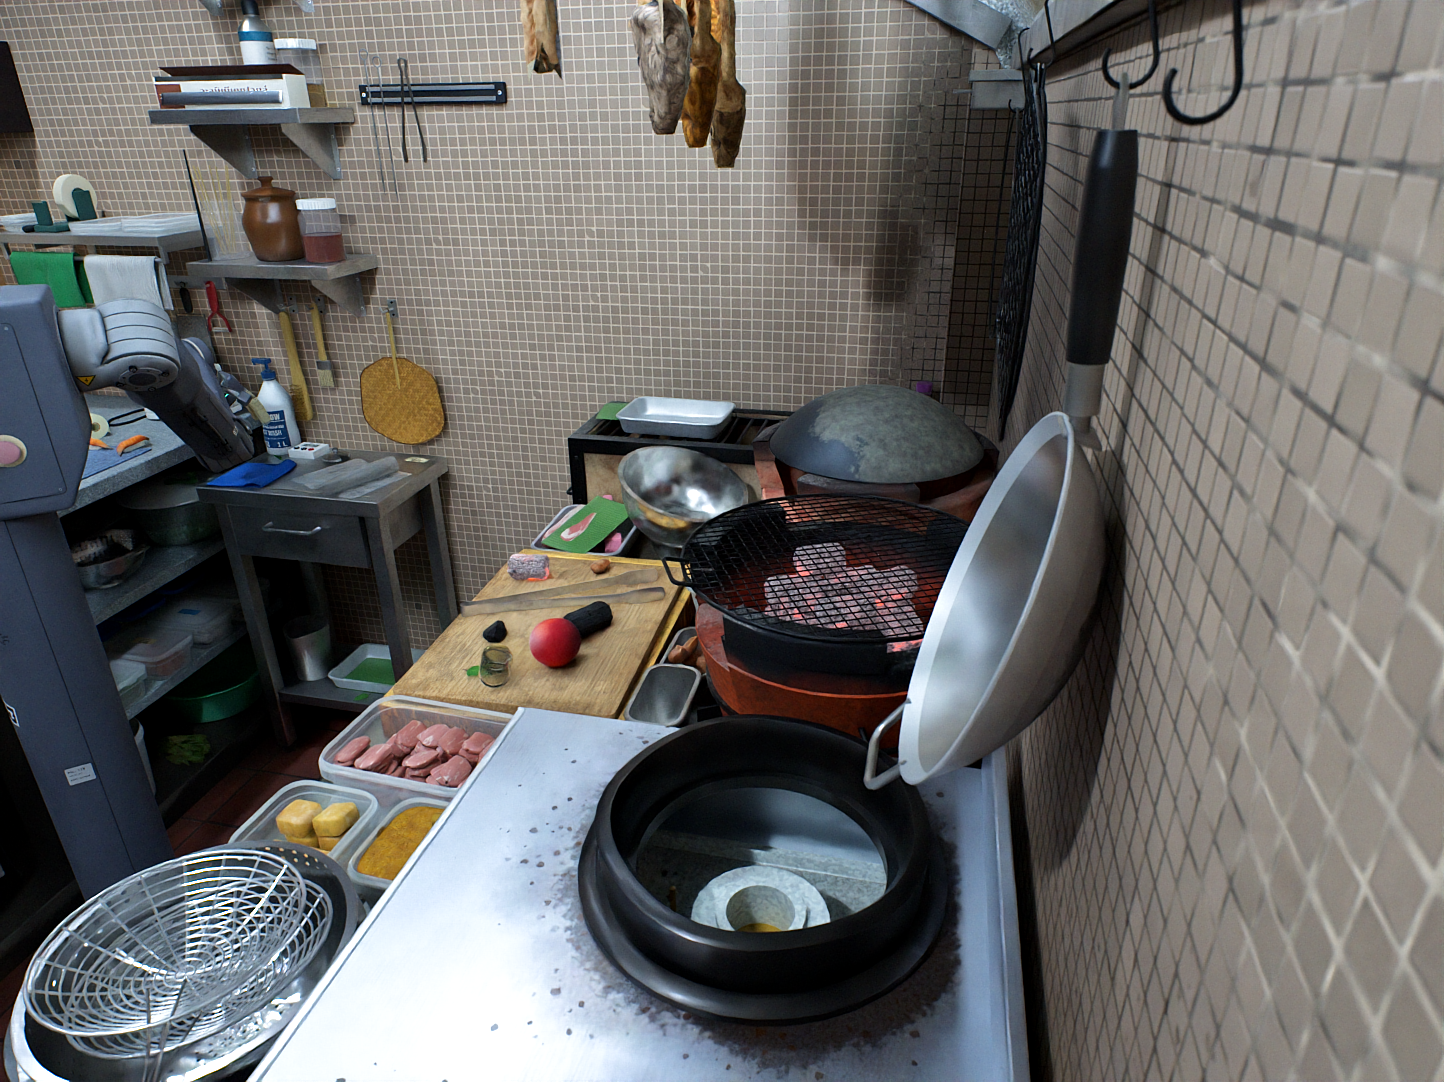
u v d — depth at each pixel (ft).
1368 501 0.841
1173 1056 1.247
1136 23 2.177
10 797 6.580
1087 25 2.334
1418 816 0.716
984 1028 2.326
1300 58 1.107
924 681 2.392
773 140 6.223
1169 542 1.493
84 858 5.205
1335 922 0.833
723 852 3.526
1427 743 0.713
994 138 5.667
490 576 8.284
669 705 4.433
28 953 6.329
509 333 7.257
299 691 8.080
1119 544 1.861
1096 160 1.631
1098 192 1.640
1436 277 0.760
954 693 2.314
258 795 7.823
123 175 7.465
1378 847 0.771
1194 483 1.385
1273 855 0.980
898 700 3.417
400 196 6.997
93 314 4.524
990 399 6.228
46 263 7.135
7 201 7.822
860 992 2.383
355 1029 2.343
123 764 5.168
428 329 7.406
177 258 7.669
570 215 6.756
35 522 4.528
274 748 8.397
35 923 6.362
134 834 5.297
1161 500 1.566
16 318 4.129
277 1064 2.259
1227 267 1.318
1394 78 0.864
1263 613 1.068
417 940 2.594
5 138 7.575
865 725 3.485
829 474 4.703
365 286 7.377
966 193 5.831
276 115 6.275
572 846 2.920
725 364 6.954
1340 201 0.959
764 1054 2.268
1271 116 1.191
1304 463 0.990
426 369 7.561
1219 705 1.189
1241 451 1.191
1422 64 0.814
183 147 7.242
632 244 6.739
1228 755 1.140
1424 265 0.780
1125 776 1.644
